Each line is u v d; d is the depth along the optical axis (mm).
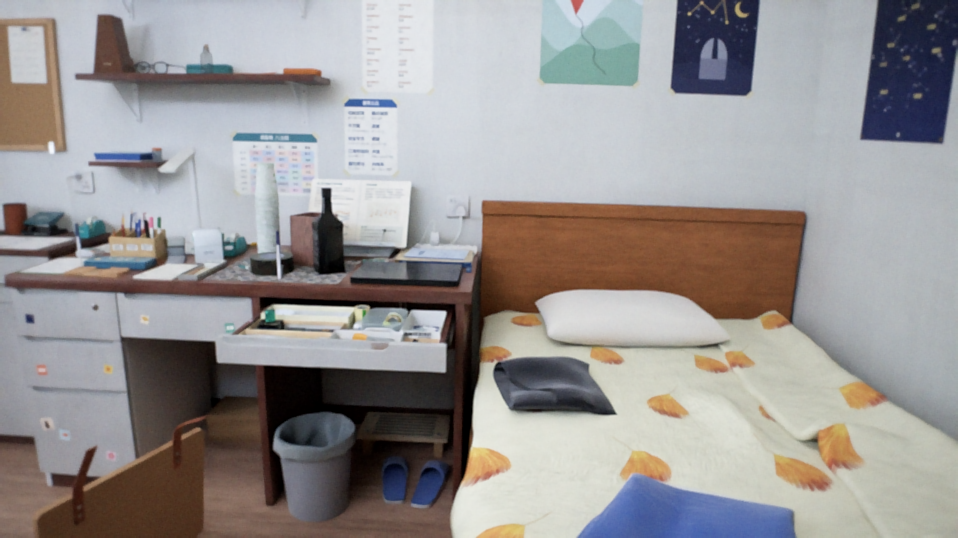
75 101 2310
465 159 2313
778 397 1571
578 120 2268
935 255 1574
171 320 1845
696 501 1046
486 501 1134
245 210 2383
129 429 1933
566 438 1372
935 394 1553
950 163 1524
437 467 2121
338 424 2047
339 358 1529
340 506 1944
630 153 2289
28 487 2006
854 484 1172
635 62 2215
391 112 2283
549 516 1086
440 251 2210
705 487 1186
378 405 2546
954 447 1234
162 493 1378
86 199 2394
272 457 1960
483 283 2360
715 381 1700
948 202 1529
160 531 1400
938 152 1570
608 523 969
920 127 1642
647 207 2266
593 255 2322
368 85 2264
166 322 1847
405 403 2540
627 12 2178
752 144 2266
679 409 1520
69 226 2421
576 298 2066
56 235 2316
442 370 1527
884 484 1171
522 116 2272
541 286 2355
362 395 2539
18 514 1862
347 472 1948
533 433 1387
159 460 1347
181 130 2323
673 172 2299
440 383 2515
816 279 2199
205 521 1886
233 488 2067
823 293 2146
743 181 2297
